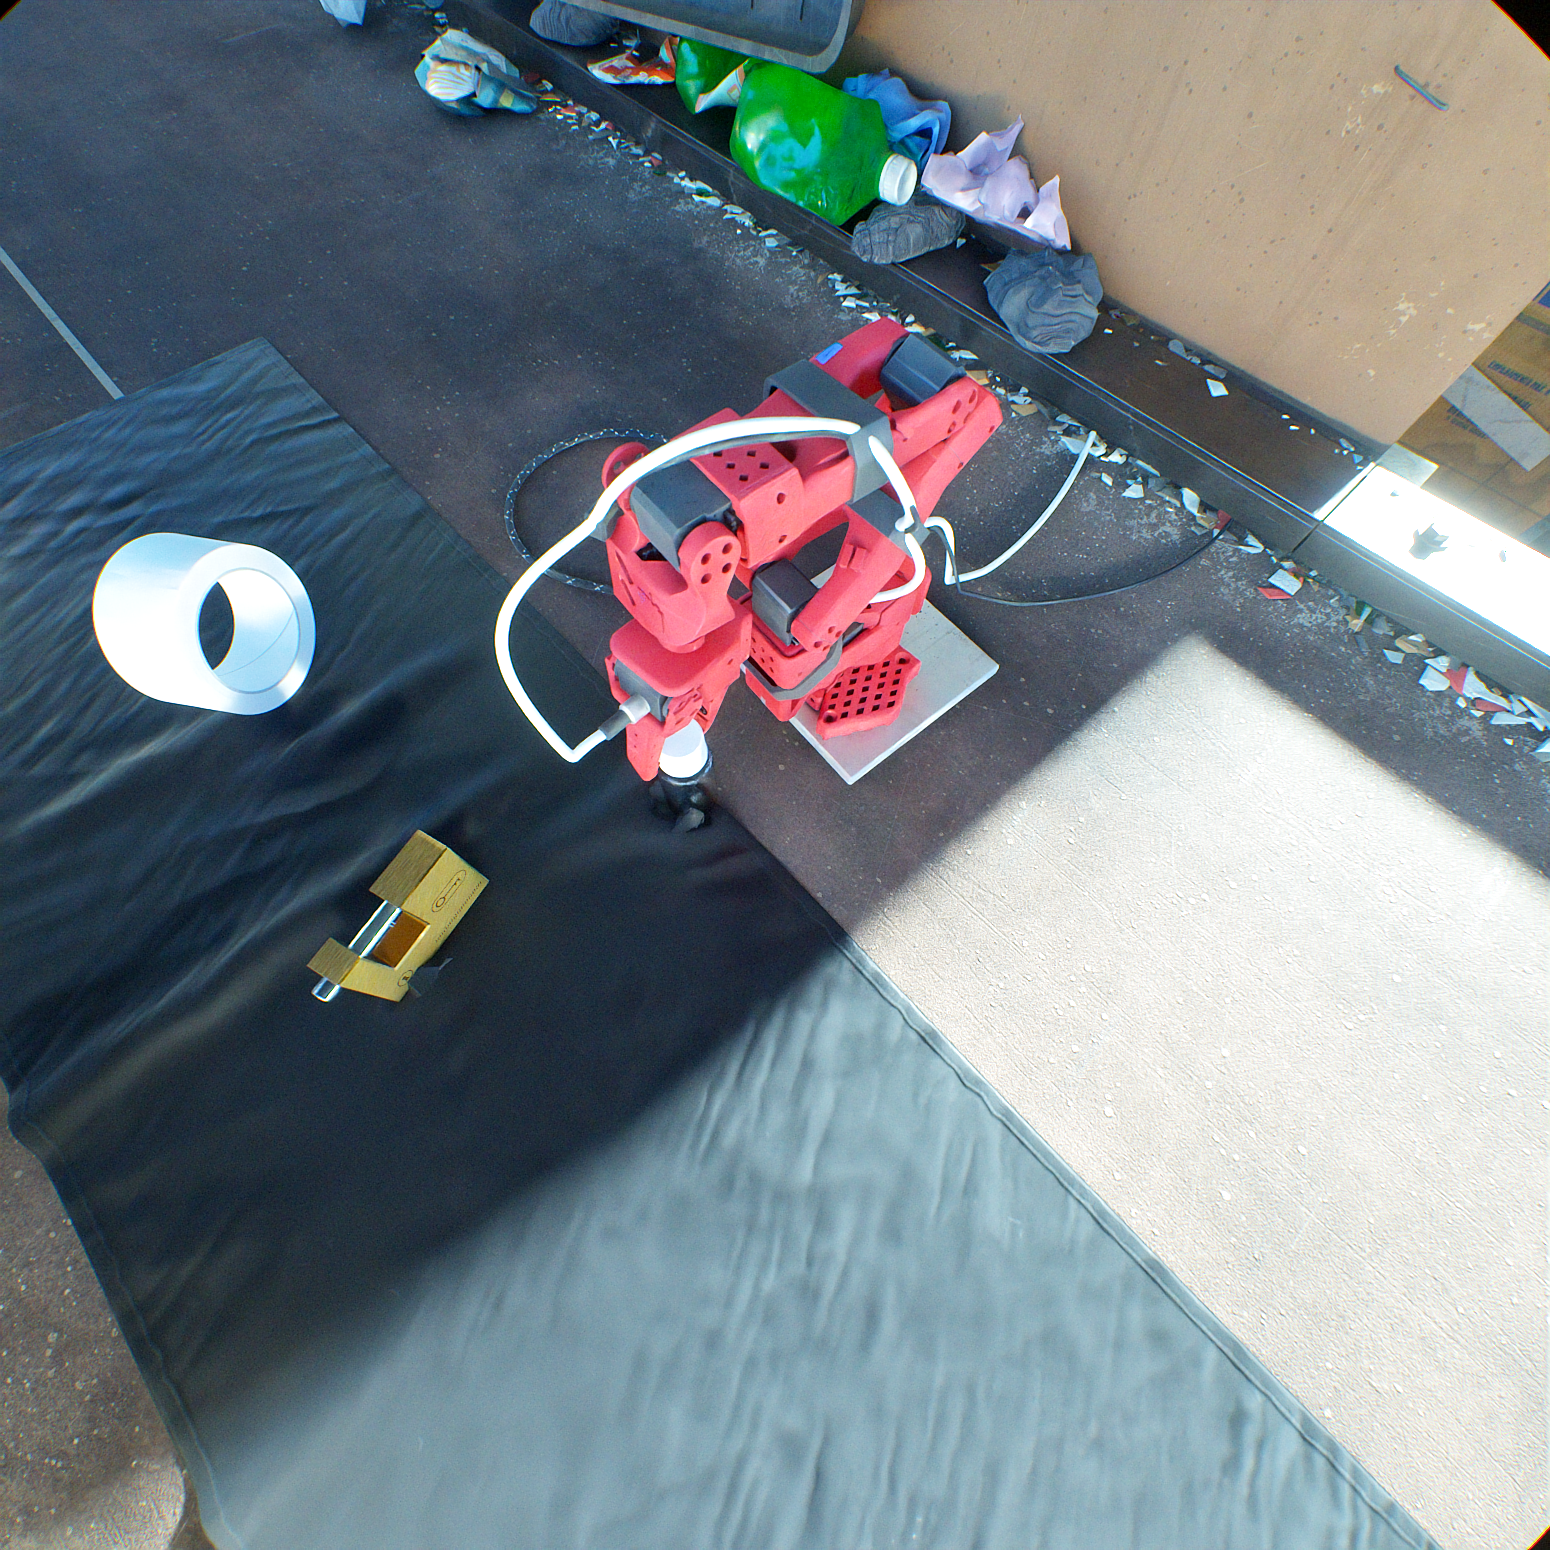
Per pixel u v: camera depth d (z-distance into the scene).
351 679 0.492
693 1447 0.322
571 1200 0.362
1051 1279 0.349
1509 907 0.431
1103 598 0.529
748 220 0.728
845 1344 0.338
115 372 0.624
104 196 0.735
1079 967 0.414
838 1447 0.322
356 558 0.539
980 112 0.629
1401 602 0.509
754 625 0.377
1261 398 0.590
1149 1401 0.330
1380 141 0.467
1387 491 0.529
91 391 0.614
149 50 0.867
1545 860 0.444
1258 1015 0.403
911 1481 0.317
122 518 0.553
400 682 0.484
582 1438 0.323
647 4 0.722
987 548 0.548
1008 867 0.440
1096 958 0.416
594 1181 0.366
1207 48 0.501
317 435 0.594
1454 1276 0.352
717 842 0.444
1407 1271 0.353
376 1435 0.323
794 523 0.276
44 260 0.689
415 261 0.698
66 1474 0.318
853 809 0.455
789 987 0.408
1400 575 0.499
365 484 0.571
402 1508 0.313
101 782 0.453
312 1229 0.356
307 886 0.429
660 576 0.287
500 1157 0.370
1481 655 0.494
